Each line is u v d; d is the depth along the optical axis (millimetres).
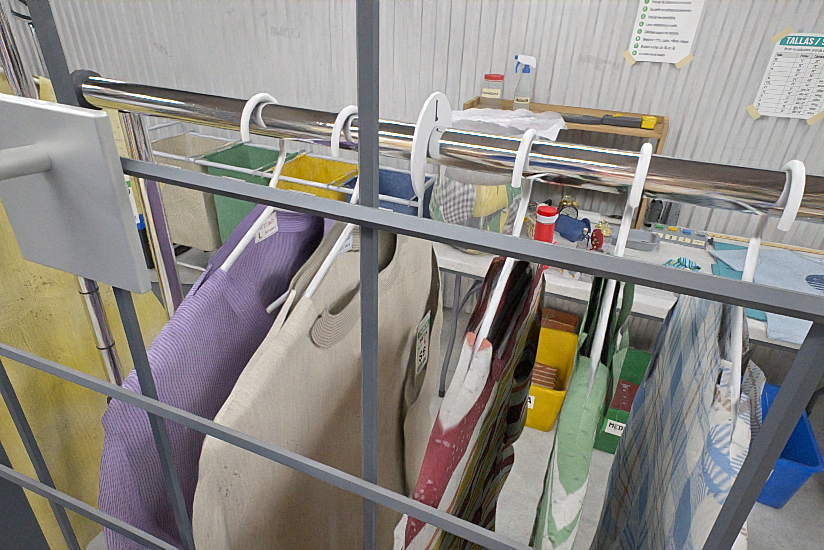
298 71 2709
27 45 3400
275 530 523
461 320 2903
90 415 967
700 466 345
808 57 1897
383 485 798
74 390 935
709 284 76
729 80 2023
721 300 76
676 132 2166
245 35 2747
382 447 756
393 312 633
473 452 430
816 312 72
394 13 2392
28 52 3417
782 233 2178
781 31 1893
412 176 416
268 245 579
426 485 343
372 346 113
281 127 478
